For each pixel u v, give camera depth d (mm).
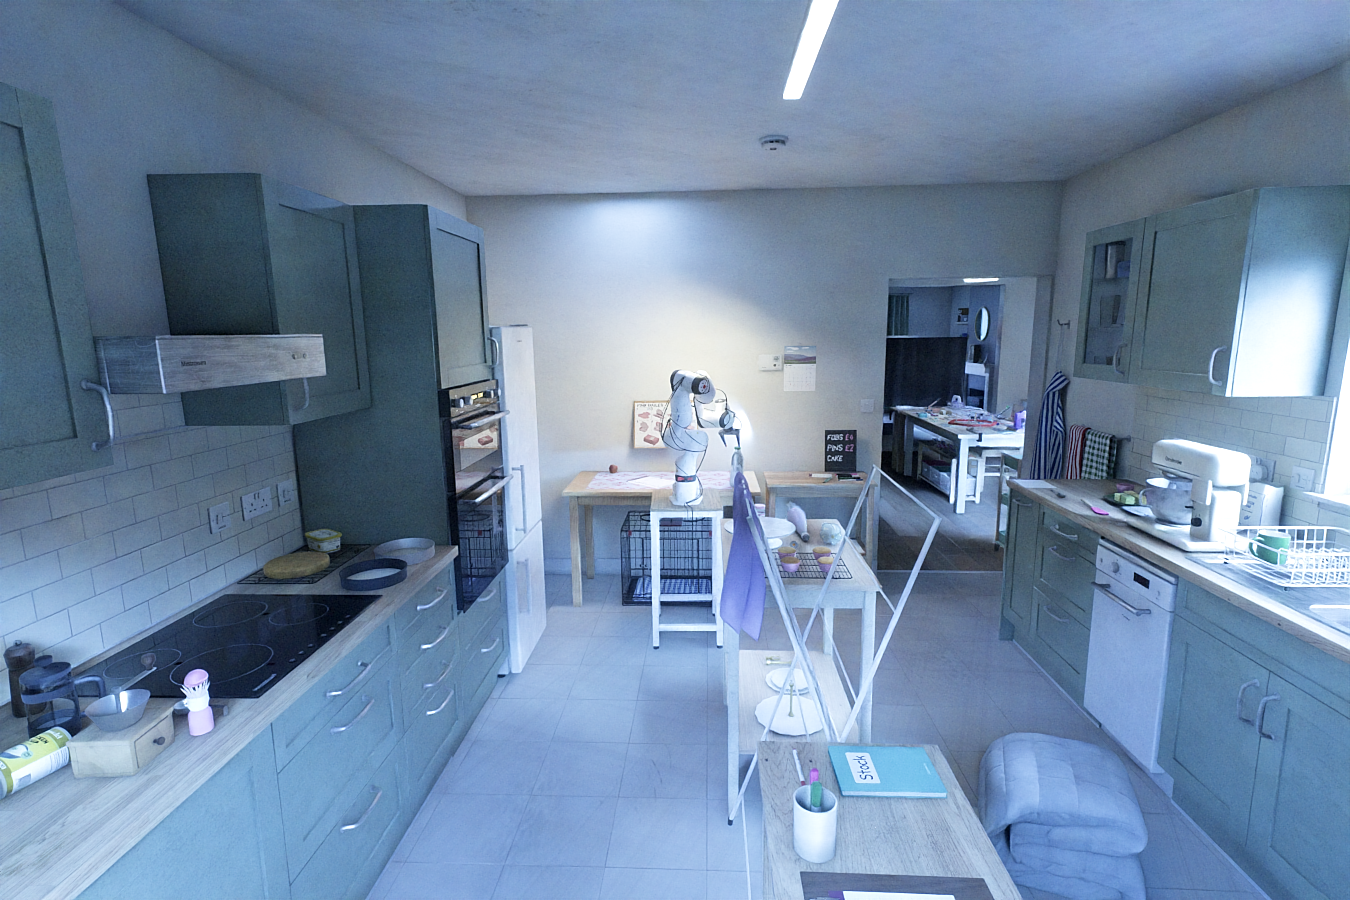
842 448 4493
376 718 2026
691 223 4372
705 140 3190
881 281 4373
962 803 1380
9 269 1241
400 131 2998
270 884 1533
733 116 2838
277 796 1555
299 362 1867
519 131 3012
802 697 2683
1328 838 1799
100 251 1783
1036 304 4515
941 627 3908
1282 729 1923
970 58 2271
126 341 1395
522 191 4293
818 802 1228
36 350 1287
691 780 2611
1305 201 2347
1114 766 2197
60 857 1080
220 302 1980
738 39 2089
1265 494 2578
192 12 1892
